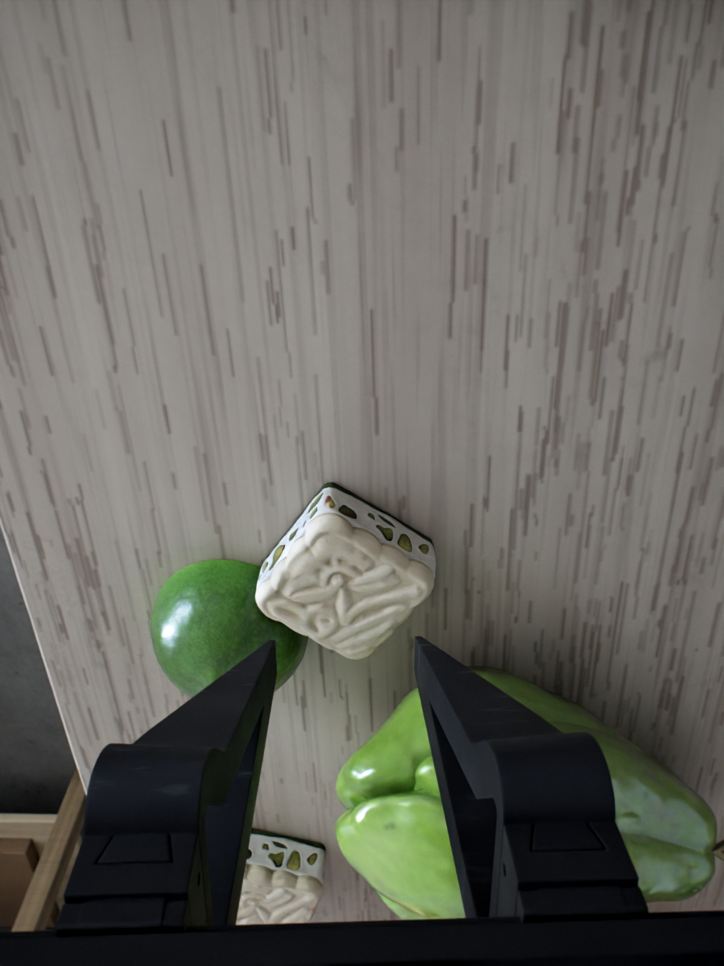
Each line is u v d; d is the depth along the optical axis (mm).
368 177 211
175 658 267
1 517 272
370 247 221
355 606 256
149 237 222
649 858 268
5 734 1674
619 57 195
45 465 261
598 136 204
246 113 205
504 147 206
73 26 197
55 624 295
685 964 126
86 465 260
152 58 200
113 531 273
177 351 239
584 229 216
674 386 237
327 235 220
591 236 216
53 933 132
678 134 203
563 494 257
